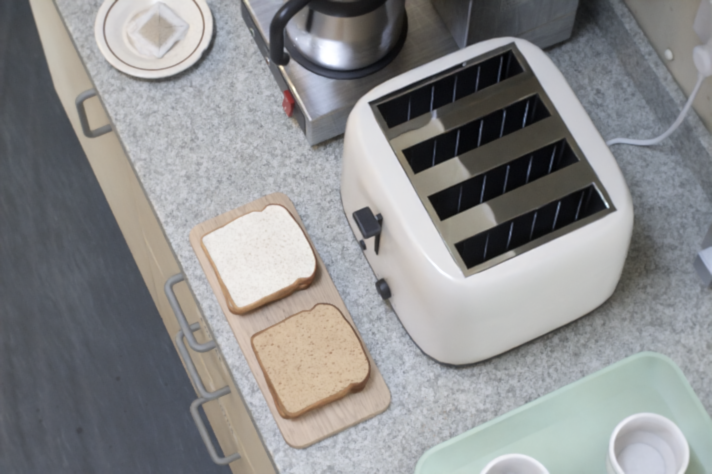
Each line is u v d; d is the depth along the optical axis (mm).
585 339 1898
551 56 2068
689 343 1897
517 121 1859
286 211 1928
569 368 1882
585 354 1890
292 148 2006
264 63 2059
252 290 1882
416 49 1985
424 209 1756
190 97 2036
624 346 1895
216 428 2605
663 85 1971
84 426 2795
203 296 1917
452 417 1854
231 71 2054
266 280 1888
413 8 2011
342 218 1964
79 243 2948
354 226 1920
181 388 2827
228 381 2152
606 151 1789
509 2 1917
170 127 2017
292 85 1962
